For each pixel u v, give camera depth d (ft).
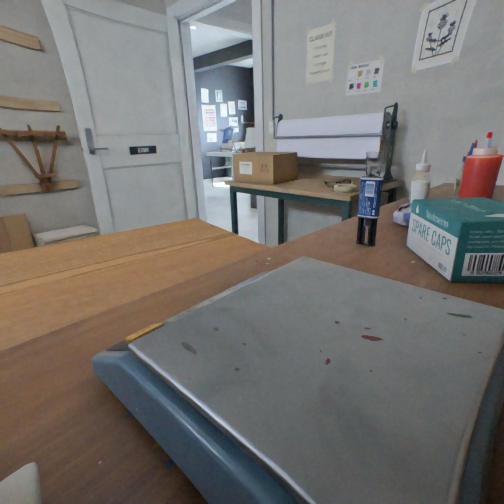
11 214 8.604
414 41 5.679
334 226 2.546
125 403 0.868
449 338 0.796
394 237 2.241
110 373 0.893
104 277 2.719
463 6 5.228
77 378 1.045
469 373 0.688
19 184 8.561
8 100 8.133
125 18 9.000
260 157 6.441
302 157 7.856
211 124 27.323
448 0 5.326
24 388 1.025
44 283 2.655
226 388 0.661
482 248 1.515
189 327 0.871
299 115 7.632
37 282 2.680
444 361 0.720
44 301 2.362
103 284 2.590
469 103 5.344
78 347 1.196
